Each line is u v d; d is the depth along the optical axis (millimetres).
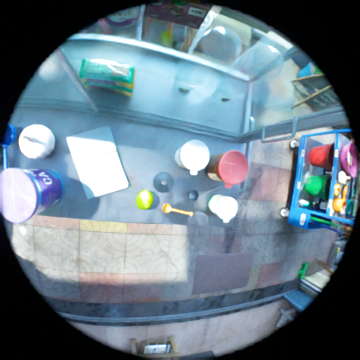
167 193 563
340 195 1299
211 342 1748
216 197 571
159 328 1528
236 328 1830
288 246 1907
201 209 603
